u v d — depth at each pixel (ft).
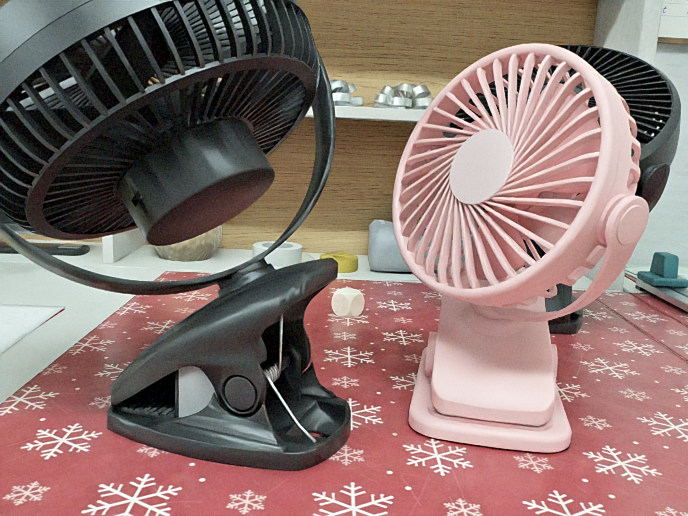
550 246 0.986
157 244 1.088
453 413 1.125
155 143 0.961
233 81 0.946
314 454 1.019
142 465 0.999
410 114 2.266
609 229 0.953
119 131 1.043
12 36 0.815
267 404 1.176
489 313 1.243
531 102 1.080
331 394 1.216
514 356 1.180
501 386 1.127
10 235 0.934
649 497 0.981
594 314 2.003
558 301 1.782
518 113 1.093
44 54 0.803
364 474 1.005
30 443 1.048
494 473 1.028
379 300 2.039
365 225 2.742
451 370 1.158
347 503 0.925
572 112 1.025
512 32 2.588
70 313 1.746
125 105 0.830
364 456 1.061
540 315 1.161
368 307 1.952
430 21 2.577
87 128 0.835
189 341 1.046
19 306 1.777
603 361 1.578
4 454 1.010
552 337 1.749
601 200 0.955
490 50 2.602
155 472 0.981
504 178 1.071
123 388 1.107
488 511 0.923
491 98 1.161
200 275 2.249
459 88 1.255
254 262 1.073
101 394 1.246
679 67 2.647
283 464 1.002
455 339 1.225
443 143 1.233
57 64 1.016
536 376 1.139
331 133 1.185
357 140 2.669
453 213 1.161
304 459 1.007
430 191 1.231
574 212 1.132
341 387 1.339
